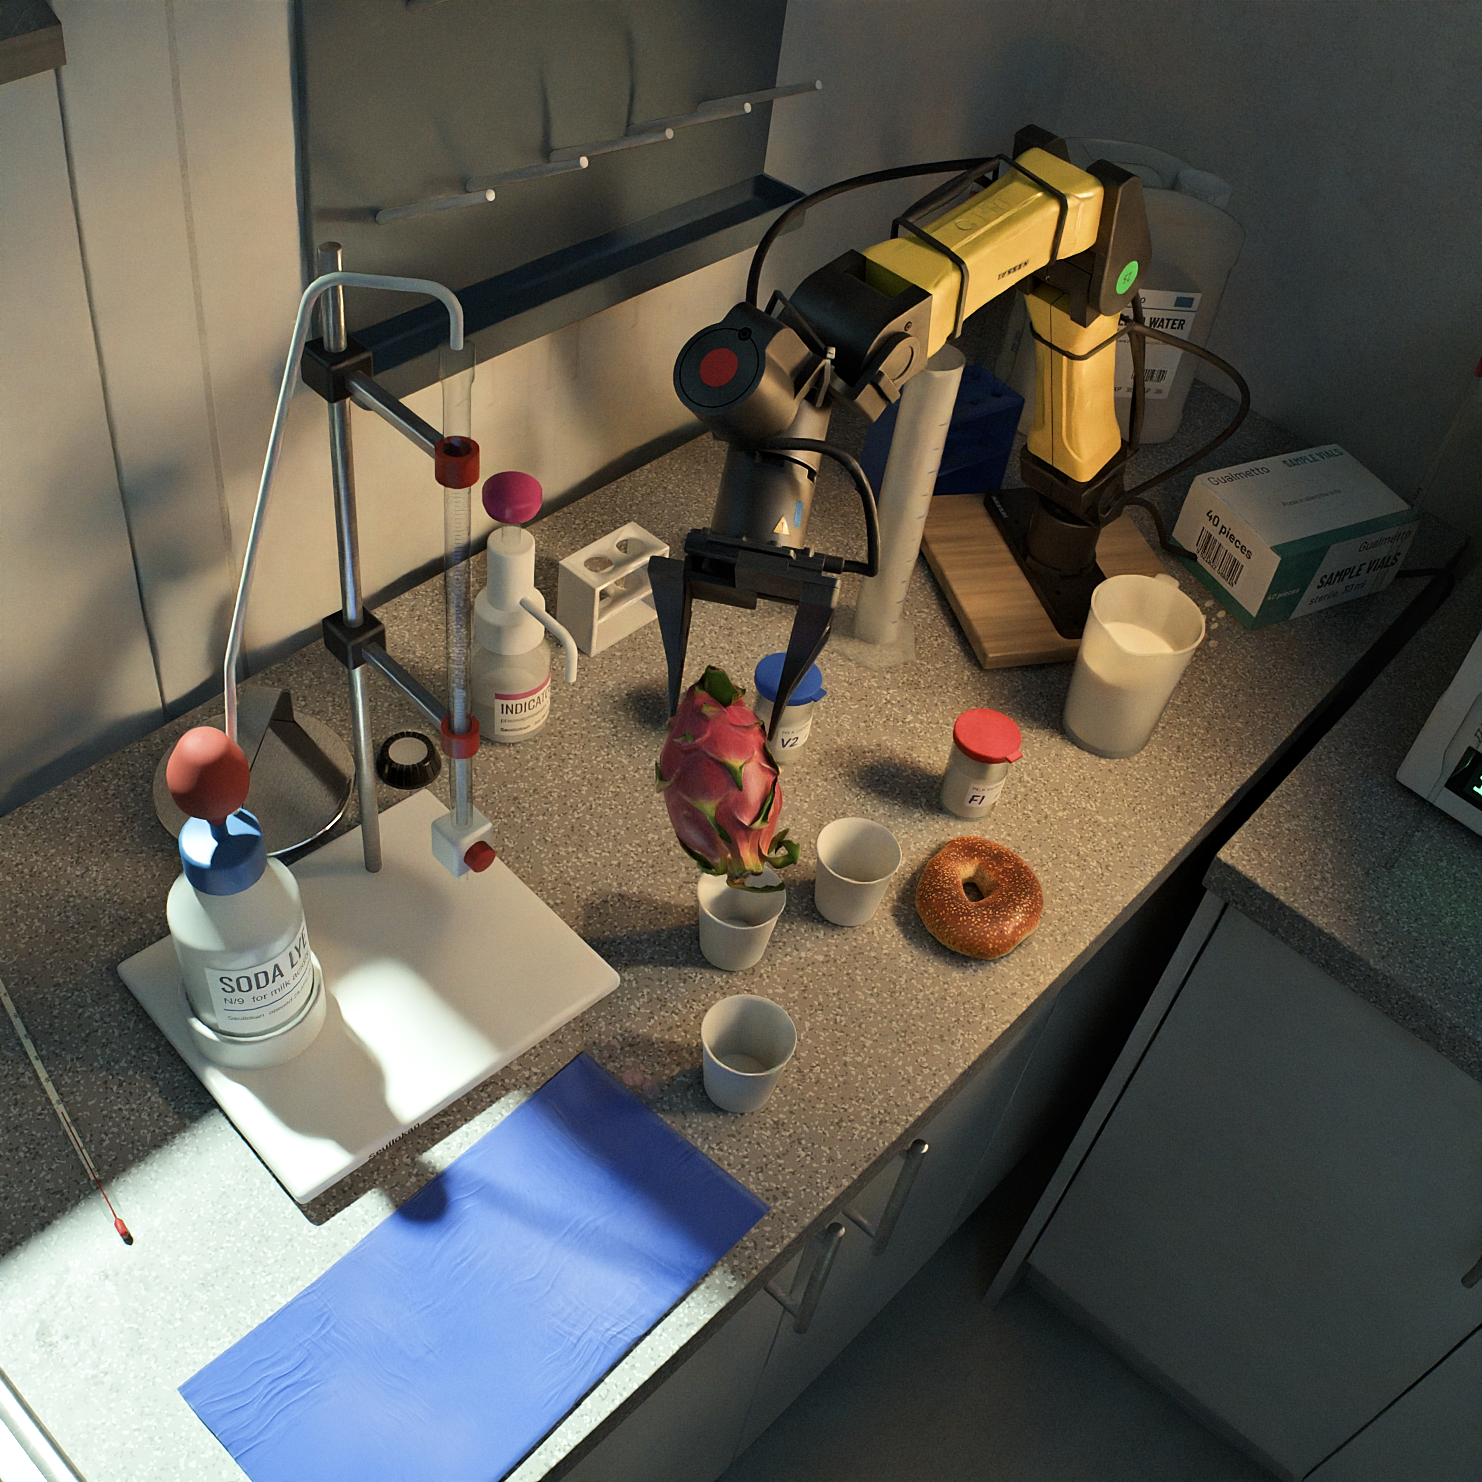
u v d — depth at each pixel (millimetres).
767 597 968
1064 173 999
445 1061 979
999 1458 1748
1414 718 1363
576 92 1177
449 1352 865
